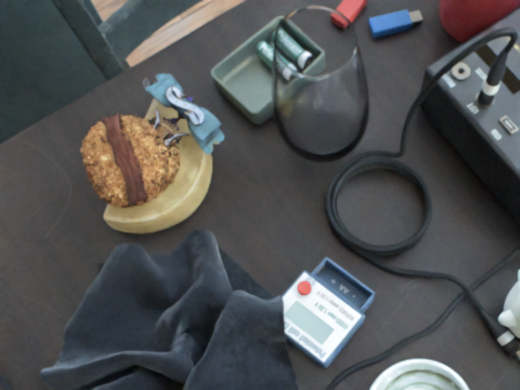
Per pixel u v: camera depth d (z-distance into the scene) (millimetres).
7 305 405
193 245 404
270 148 438
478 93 392
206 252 394
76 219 420
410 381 391
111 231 419
